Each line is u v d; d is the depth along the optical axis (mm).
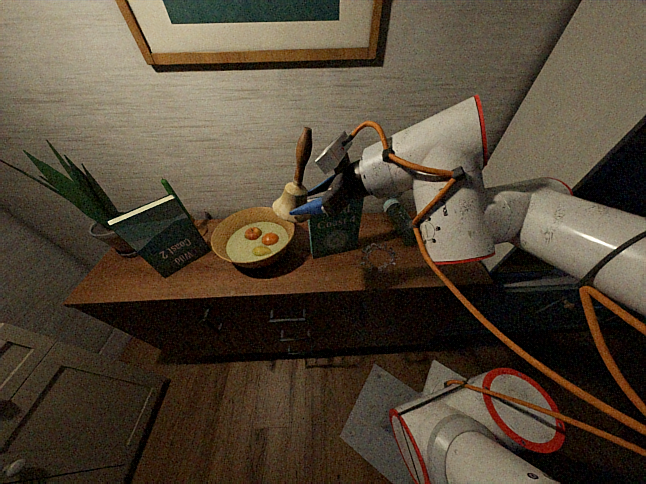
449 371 567
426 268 710
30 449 618
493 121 683
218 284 679
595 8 456
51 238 975
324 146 718
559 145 536
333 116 650
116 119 630
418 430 331
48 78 553
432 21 507
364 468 952
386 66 566
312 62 553
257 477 939
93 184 602
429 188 250
